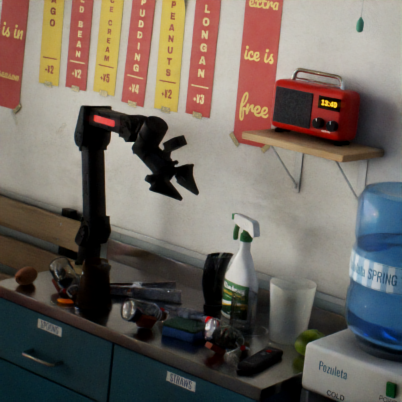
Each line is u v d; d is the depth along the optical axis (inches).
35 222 135.44
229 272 114.87
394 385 94.86
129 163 129.39
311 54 114.40
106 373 108.58
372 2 110.05
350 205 112.45
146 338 106.57
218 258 116.61
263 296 117.92
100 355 108.95
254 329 112.64
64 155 135.42
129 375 106.85
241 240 113.91
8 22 140.06
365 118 111.04
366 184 111.29
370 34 110.33
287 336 109.01
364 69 110.88
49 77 136.28
